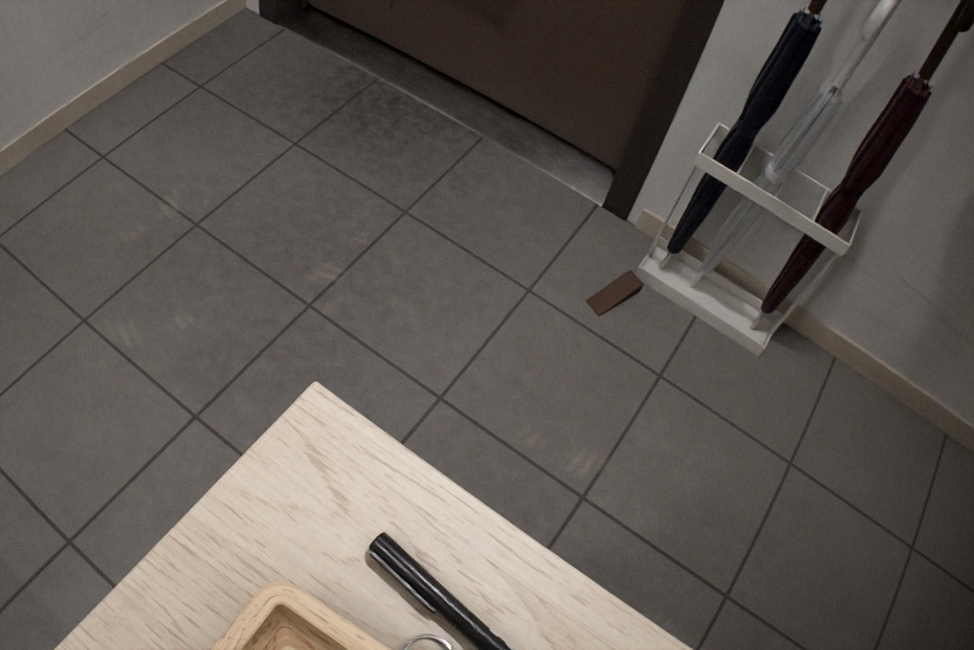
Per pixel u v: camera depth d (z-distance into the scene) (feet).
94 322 4.627
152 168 5.360
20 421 4.225
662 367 4.643
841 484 4.218
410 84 5.963
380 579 1.007
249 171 5.380
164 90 5.829
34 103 5.190
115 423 4.261
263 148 5.513
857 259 4.204
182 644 0.941
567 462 4.264
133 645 0.935
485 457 4.264
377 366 4.560
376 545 1.003
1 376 4.378
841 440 4.389
